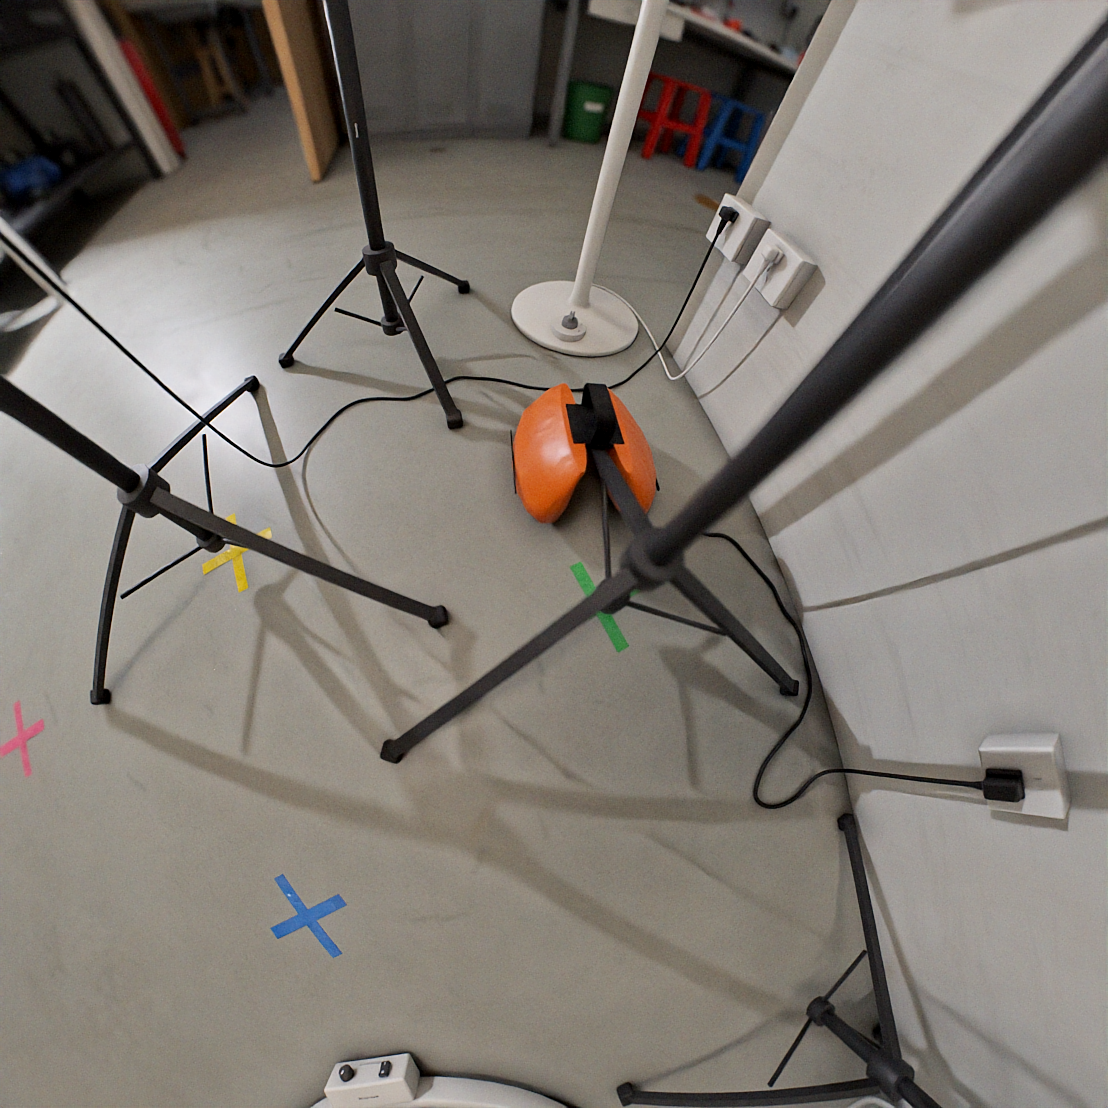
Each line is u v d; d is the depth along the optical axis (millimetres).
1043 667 215
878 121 188
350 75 187
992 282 181
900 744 401
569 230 878
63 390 446
